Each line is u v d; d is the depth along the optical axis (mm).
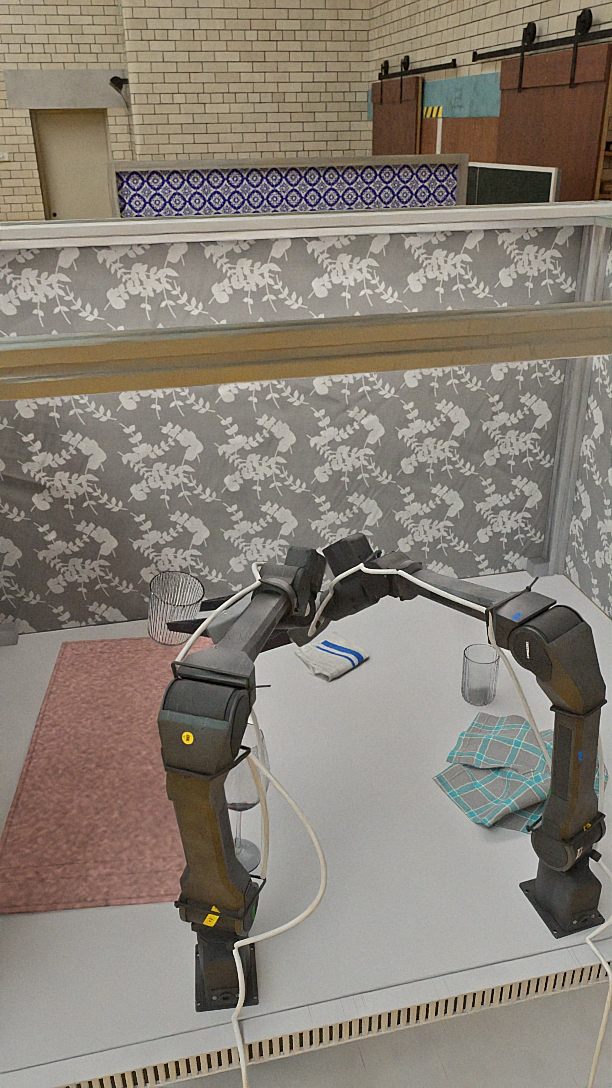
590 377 1799
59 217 10161
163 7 7853
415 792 1370
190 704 885
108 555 1774
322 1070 1604
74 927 1148
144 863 1241
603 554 1832
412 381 1754
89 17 9088
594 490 1838
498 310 727
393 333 688
